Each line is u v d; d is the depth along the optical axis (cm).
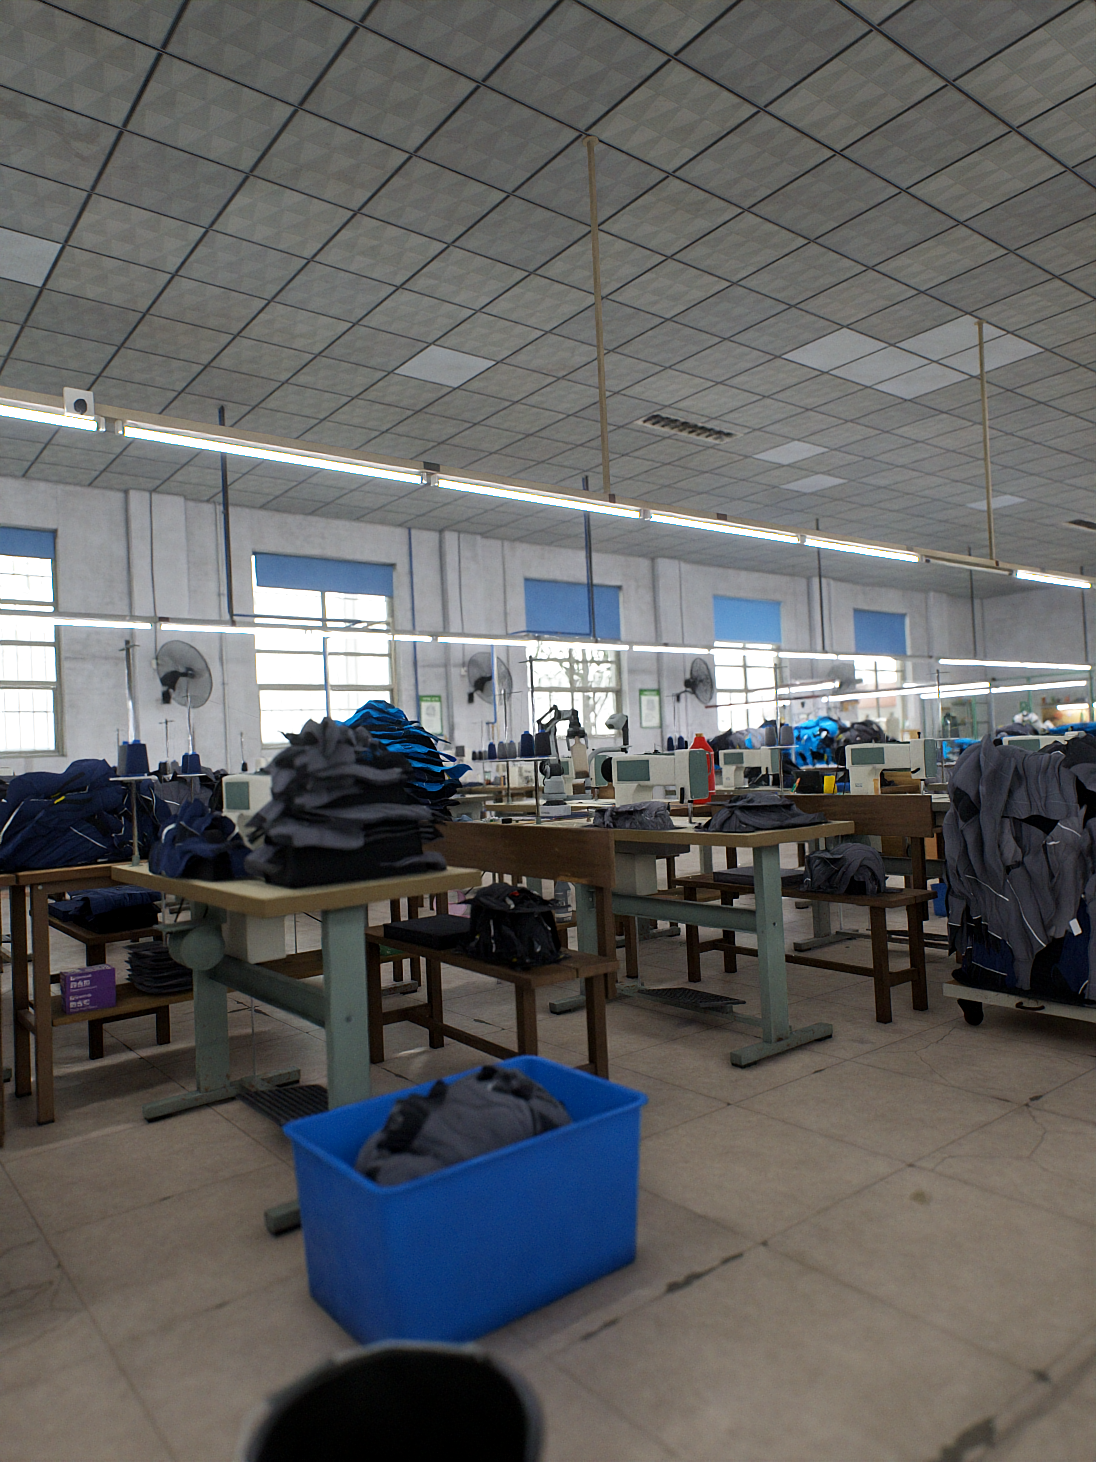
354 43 409.4
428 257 580.9
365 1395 122.9
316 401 798.3
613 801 547.4
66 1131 283.8
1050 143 503.0
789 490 1145.2
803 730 1210.8
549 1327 174.5
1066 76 453.5
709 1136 256.0
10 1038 390.2
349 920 227.3
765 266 611.6
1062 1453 139.8
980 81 453.0
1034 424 950.2
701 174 511.7
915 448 1006.7
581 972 259.5
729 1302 179.7
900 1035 336.2
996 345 754.3
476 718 1269.7
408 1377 124.4
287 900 206.5
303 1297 188.4
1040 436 989.4
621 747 439.4
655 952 493.1
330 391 778.6
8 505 956.0
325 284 607.5
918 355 765.0
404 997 423.6
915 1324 170.8
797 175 517.3
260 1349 172.5
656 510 492.5
